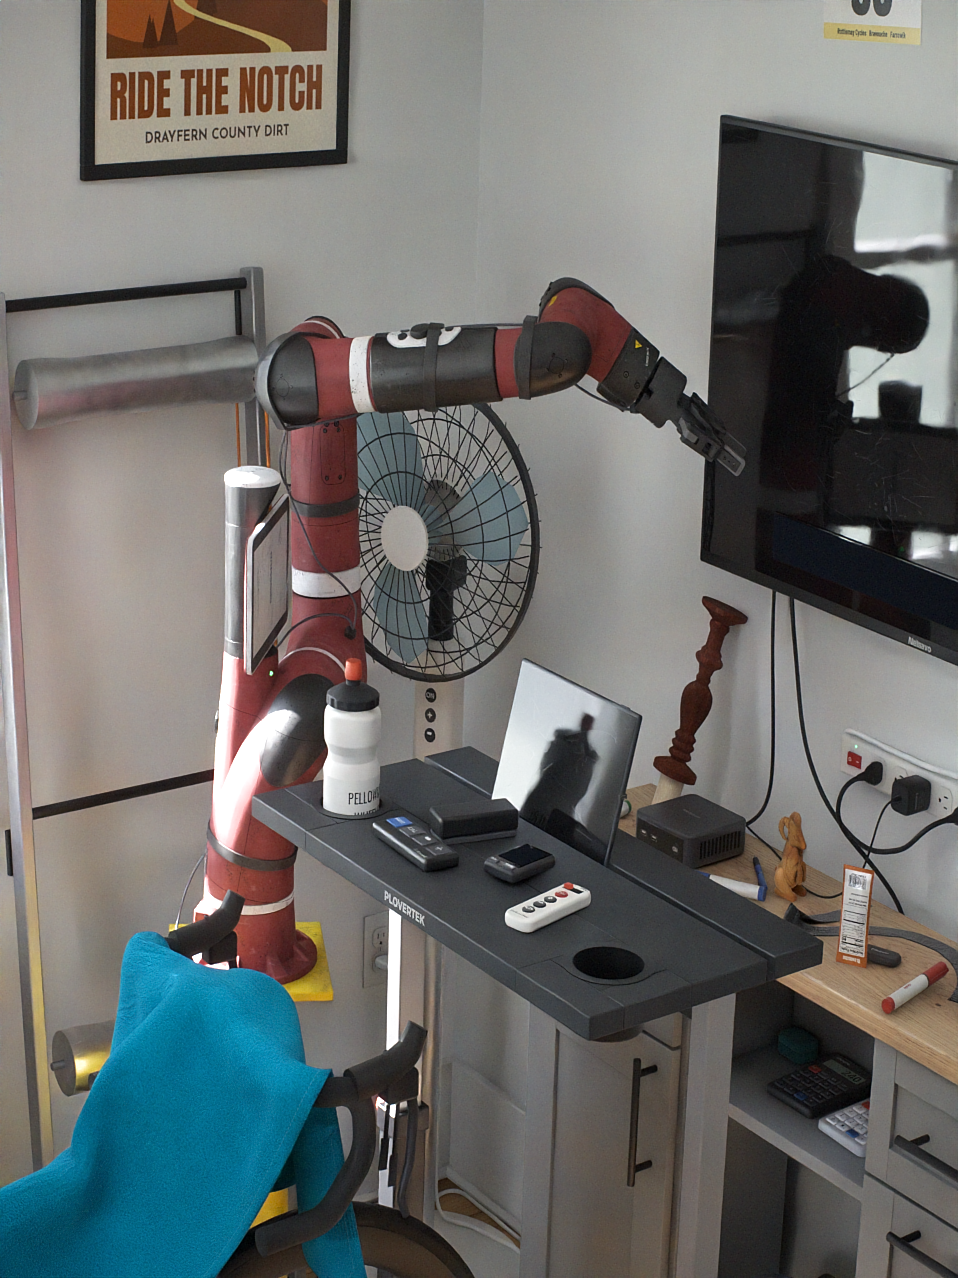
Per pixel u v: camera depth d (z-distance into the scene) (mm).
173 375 3875
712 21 3751
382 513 4067
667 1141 3677
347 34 4050
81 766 4045
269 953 3669
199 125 3928
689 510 3925
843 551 3542
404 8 4128
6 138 3743
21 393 3760
